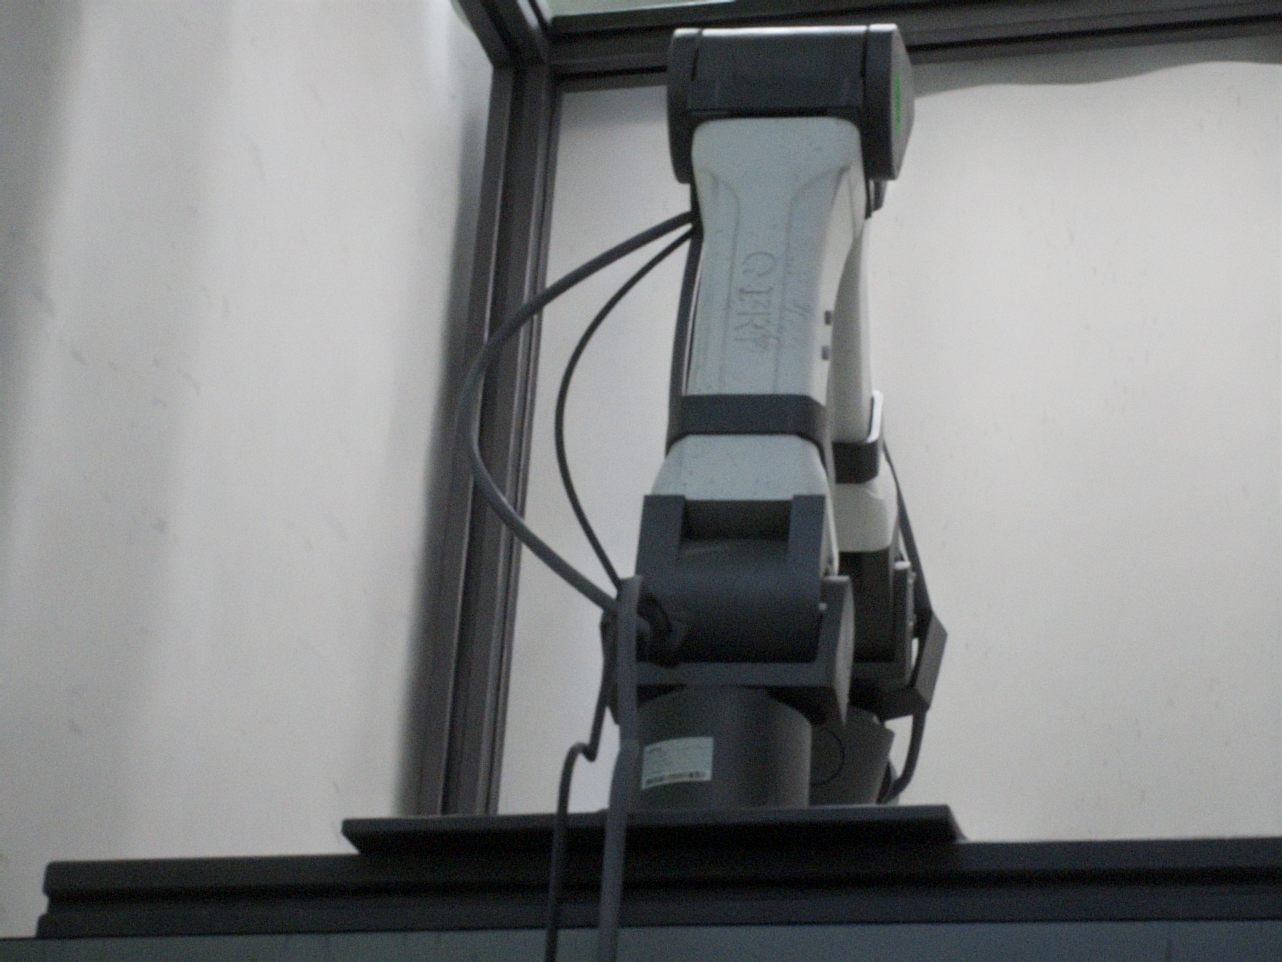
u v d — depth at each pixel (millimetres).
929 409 2172
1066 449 2139
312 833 1946
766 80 1342
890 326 2217
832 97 1332
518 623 2183
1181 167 2197
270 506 1920
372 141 2108
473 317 2219
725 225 1303
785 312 1271
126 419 1711
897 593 1496
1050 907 1030
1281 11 2184
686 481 1222
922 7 2249
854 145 1328
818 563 1187
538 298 1337
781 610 1180
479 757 2075
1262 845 1022
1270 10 2184
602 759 2128
